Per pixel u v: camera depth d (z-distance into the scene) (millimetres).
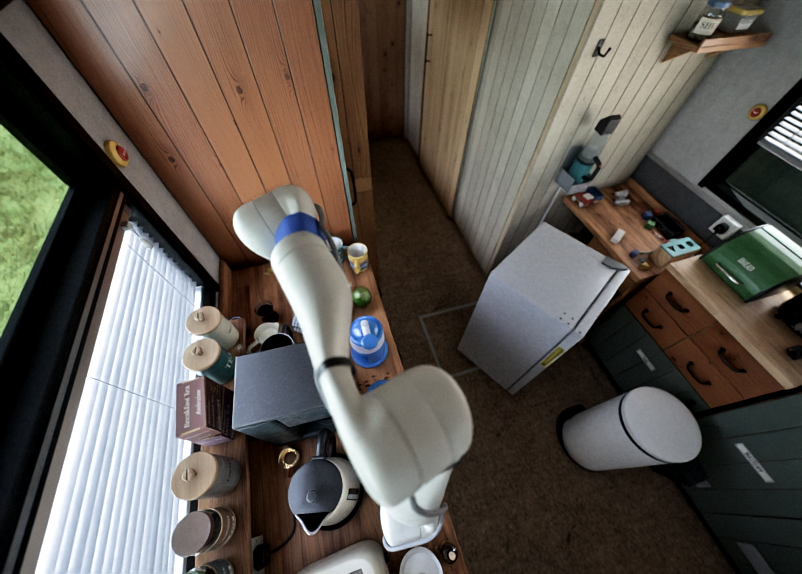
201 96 758
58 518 435
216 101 776
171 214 905
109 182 688
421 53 2549
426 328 2126
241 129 845
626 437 1267
